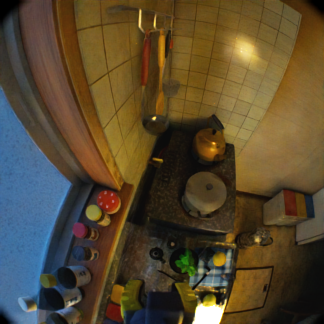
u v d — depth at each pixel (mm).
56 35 75
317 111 481
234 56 493
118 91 272
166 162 805
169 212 663
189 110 865
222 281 473
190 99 794
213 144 707
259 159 1041
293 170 990
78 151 292
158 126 439
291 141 770
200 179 607
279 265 1027
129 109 357
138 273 500
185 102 822
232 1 234
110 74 219
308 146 720
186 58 580
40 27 54
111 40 170
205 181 602
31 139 204
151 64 396
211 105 788
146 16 221
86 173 387
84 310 209
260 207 1477
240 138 928
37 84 138
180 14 370
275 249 1158
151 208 671
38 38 68
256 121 767
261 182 1292
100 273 297
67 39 95
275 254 1122
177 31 457
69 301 166
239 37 395
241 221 1392
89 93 193
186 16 375
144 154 627
